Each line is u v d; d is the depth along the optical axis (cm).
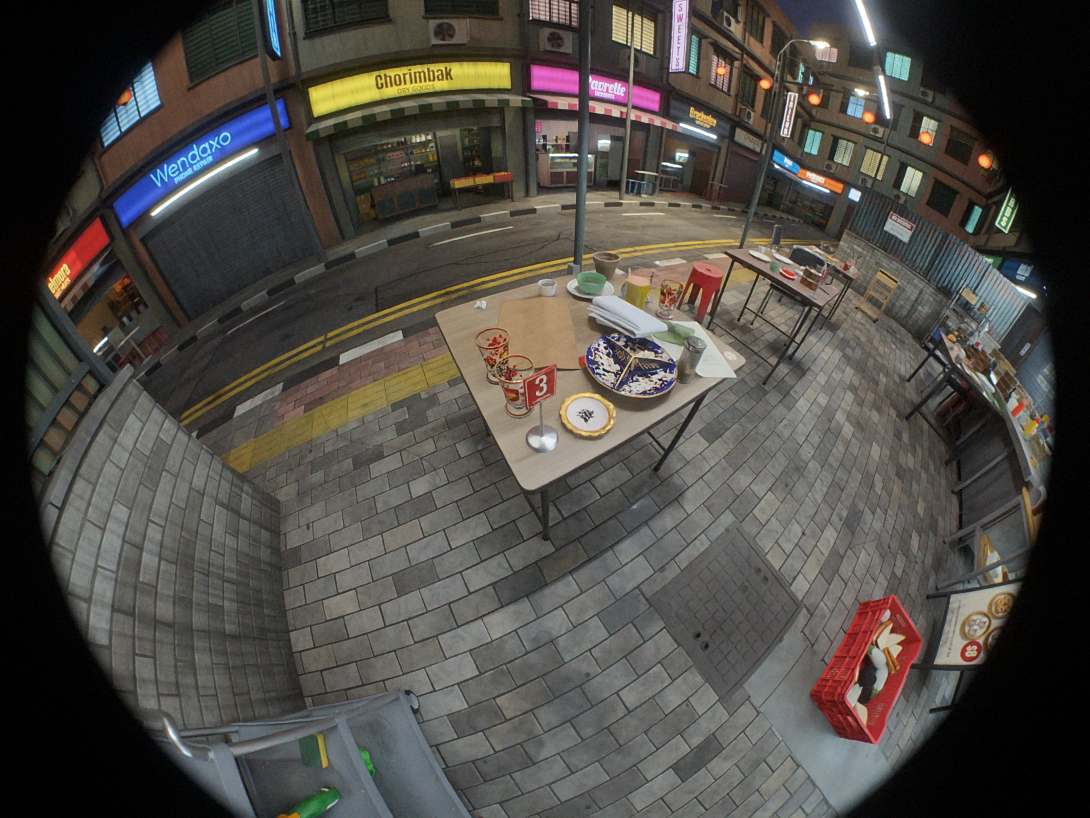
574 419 60.2
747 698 55.7
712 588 90.6
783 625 72.5
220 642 37.7
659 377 65.7
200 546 51.5
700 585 92.6
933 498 82.9
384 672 70.1
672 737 51.8
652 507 118.5
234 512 77.9
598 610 90.6
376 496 123.7
